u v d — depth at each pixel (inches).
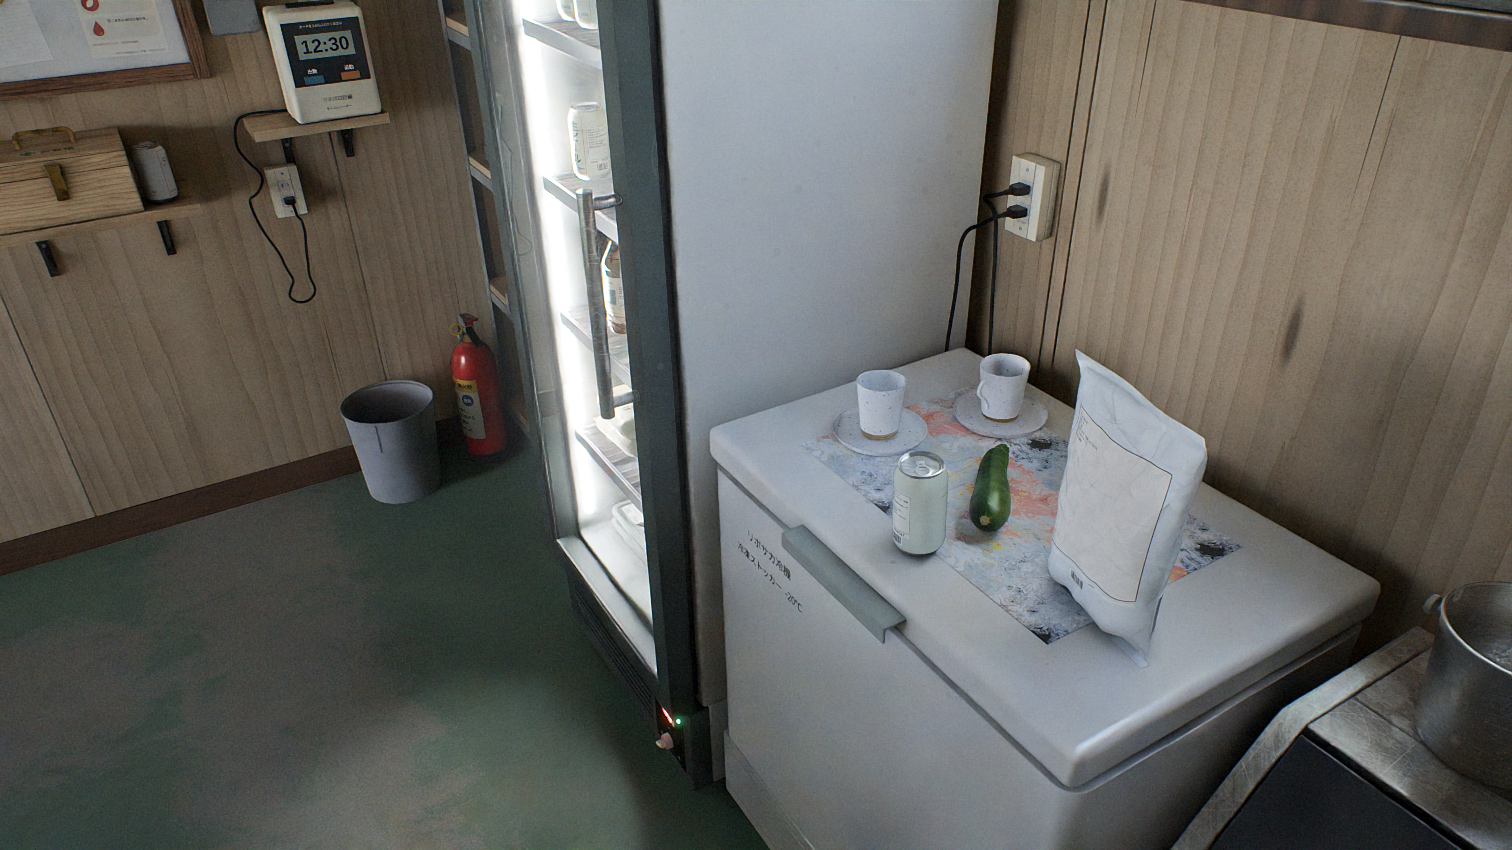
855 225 62.86
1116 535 43.21
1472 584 42.76
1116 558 43.44
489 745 84.86
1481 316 45.45
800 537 53.80
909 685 50.28
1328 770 42.86
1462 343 46.43
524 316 77.97
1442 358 47.34
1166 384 61.10
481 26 67.40
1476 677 39.72
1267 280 53.64
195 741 85.91
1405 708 44.94
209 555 106.95
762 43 54.32
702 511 66.60
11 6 85.57
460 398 116.84
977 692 45.07
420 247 112.10
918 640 48.06
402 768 83.05
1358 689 45.94
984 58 62.42
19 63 87.39
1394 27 44.64
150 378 103.87
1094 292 63.84
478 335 120.08
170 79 92.86
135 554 107.33
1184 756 45.61
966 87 62.67
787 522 56.30
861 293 65.52
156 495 109.18
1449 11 42.78
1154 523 41.87
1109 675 44.09
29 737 86.71
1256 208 53.03
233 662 93.64
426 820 78.81
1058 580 47.83
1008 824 46.25
